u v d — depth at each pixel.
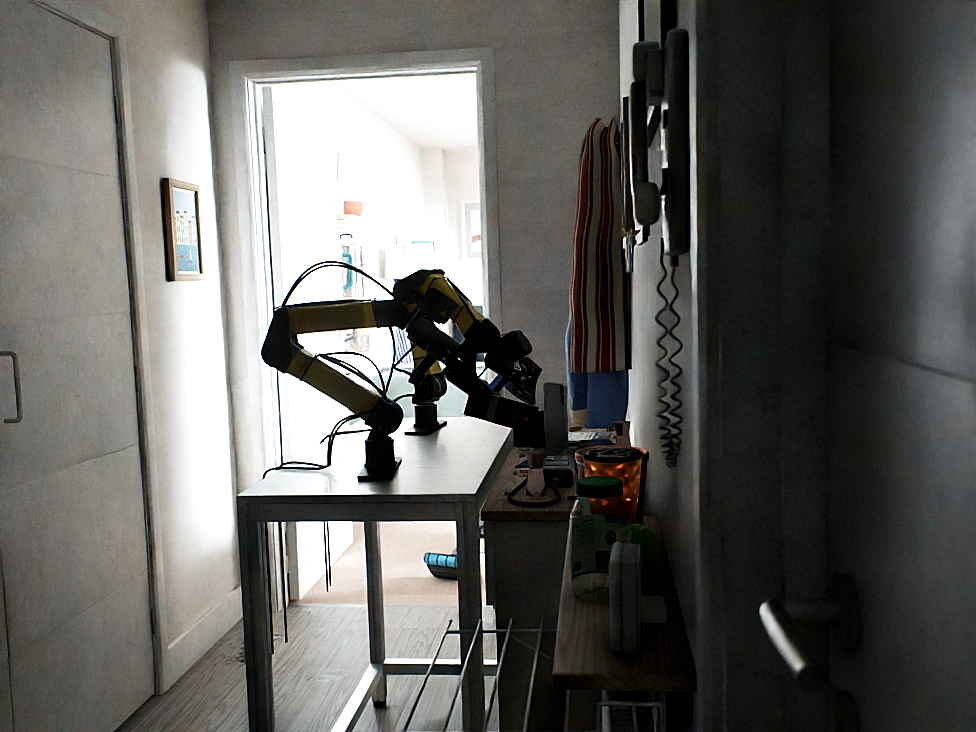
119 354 2.831
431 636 3.432
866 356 0.623
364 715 2.829
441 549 4.531
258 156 3.608
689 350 0.998
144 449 2.952
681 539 1.153
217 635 3.462
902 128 0.544
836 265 0.696
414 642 3.381
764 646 0.758
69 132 2.597
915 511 0.534
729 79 0.717
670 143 0.951
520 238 3.488
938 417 0.495
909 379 0.539
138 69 2.991
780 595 0.753
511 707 1.823
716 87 0.724
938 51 0.487
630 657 1.032
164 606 3.049
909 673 0.553
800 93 0.701
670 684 0.985
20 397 2.279
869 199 0.610
